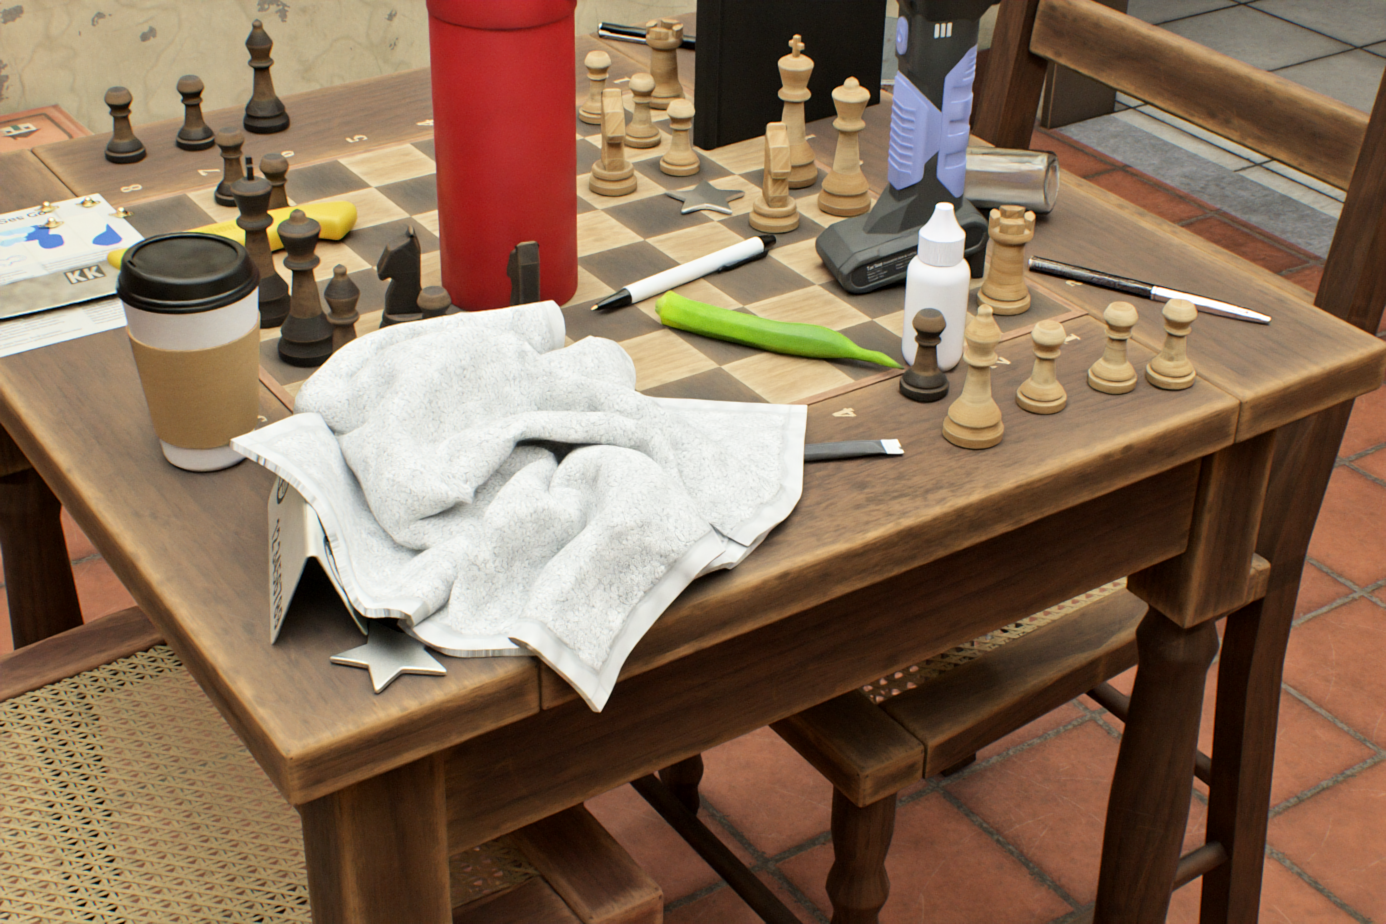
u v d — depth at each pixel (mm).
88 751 1263
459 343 967
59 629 1423
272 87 1367
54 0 2428
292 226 1065
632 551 894
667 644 919
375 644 880
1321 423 1414
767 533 964
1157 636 1250
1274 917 1817
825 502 991
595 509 928
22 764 1253
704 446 967
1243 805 1590
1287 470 1433
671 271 1181
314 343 1093
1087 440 1046
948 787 1959
